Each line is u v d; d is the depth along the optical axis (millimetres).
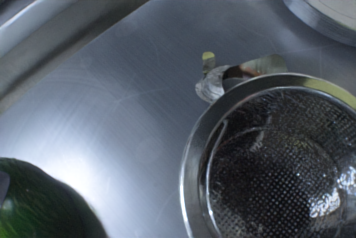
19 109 256
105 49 279
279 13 294
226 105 178
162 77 266
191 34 284
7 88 380
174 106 254
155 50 277
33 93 263
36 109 256
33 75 404
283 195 222
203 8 297
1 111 399
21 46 352
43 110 255
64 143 243
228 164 233
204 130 172
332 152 223
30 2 312
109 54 277
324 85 182
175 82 263
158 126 248
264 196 222
